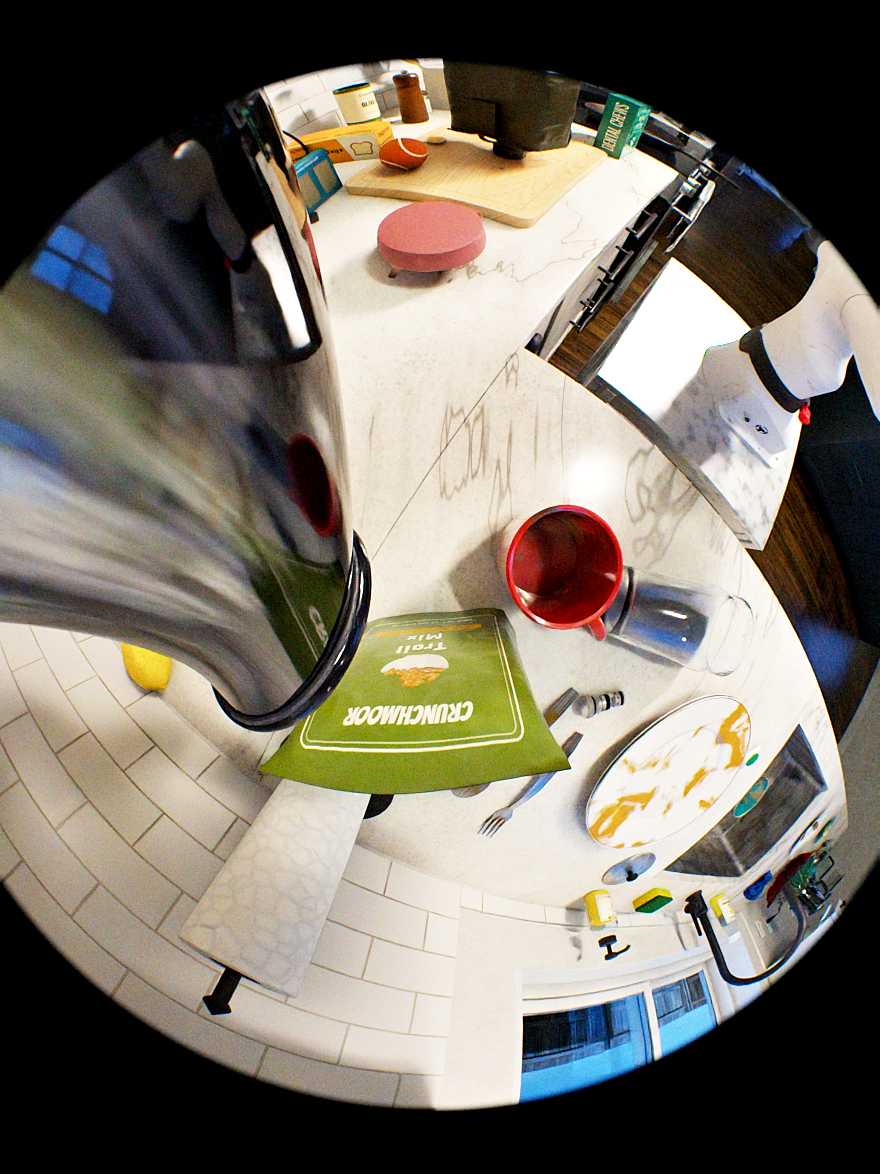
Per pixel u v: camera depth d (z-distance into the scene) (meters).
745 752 0.296
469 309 0.266
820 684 1.122
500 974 0.244
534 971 0.255
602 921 0.317
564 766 0.128
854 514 0.649
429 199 0.221
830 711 1.134
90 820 0.156
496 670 0.188
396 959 0.232
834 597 1.019
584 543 0.272
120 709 0.314
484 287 0.259
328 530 0.057
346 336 0.282
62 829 0.112
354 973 0.190
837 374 0.100
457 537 0.311
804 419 0.205
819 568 1.019
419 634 0.260
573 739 0.333
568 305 0.499
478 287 0.259
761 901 0.431
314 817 0.256
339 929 0.247
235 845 0.283
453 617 0.307
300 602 0.058
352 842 0.275
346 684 0.194
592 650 0.318
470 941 0.301
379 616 0.331
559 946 0.317
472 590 0.318
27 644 0.221
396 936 0.270
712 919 0.383
